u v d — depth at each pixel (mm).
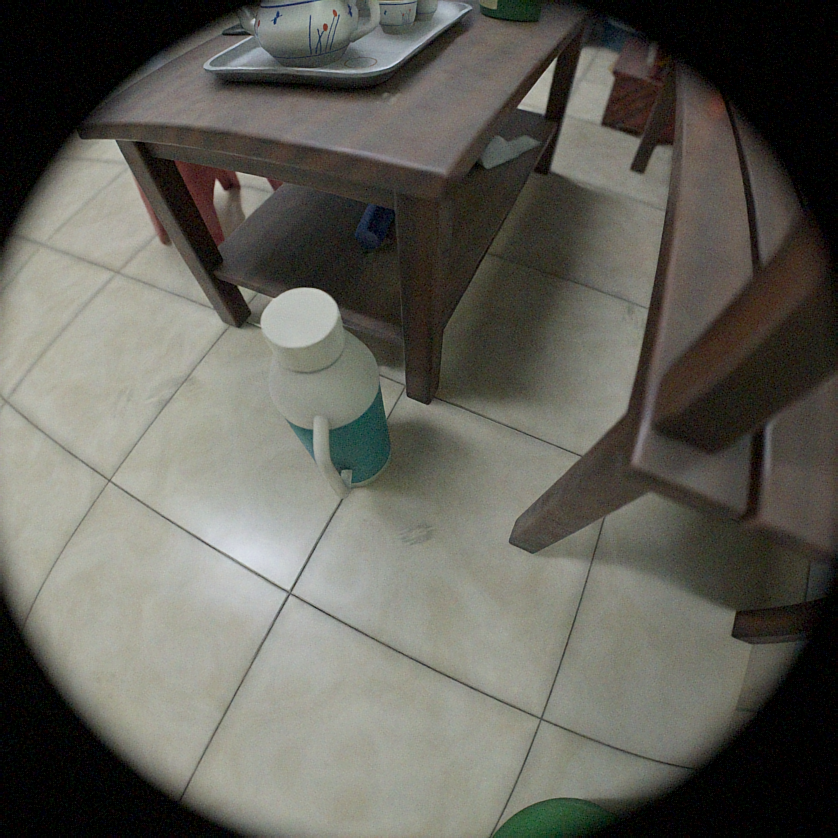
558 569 582
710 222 311
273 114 337
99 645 527
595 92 1300
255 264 667
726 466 212
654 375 240
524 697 506
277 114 337
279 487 642
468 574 581
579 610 556
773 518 197
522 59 399
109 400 719
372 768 468
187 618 551
